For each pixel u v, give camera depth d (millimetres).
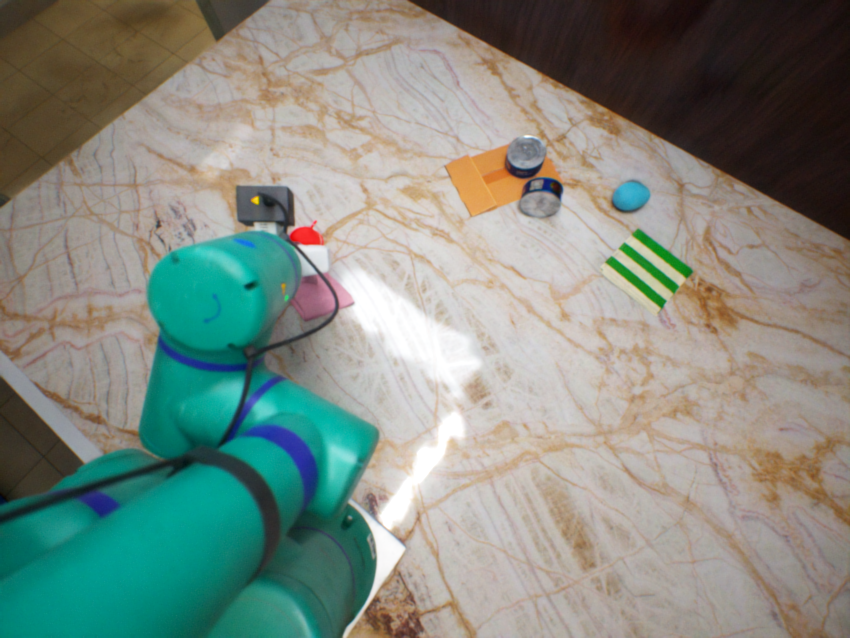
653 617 570
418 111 874
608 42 770
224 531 197
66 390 669
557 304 727
